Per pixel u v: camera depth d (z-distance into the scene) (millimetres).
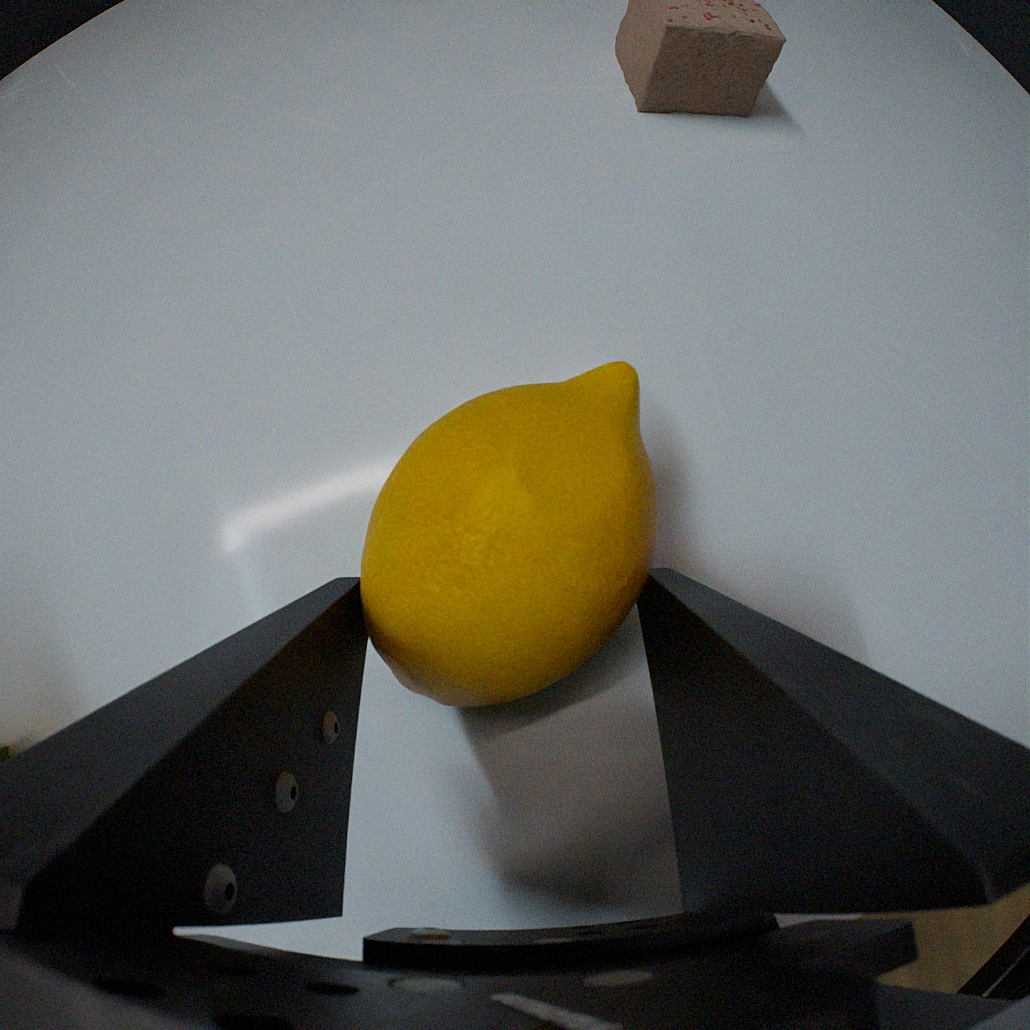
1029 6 160
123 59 195
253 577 141
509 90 175
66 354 155
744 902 51
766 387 151
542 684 96
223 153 171
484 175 165
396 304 155
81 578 140
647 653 108
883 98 185
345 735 91
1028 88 201
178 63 189
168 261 161
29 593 139
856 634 138
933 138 181
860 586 140
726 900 56
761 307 156
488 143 169
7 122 192
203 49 190
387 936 55
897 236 165
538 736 134
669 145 170
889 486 146
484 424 85
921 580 140
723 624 73
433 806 130
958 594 139
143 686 51
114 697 133
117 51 198
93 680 134
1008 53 198
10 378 154
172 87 184
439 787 131
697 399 150
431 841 128
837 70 187
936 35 208
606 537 81
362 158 168
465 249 159
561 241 160
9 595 138
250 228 163
